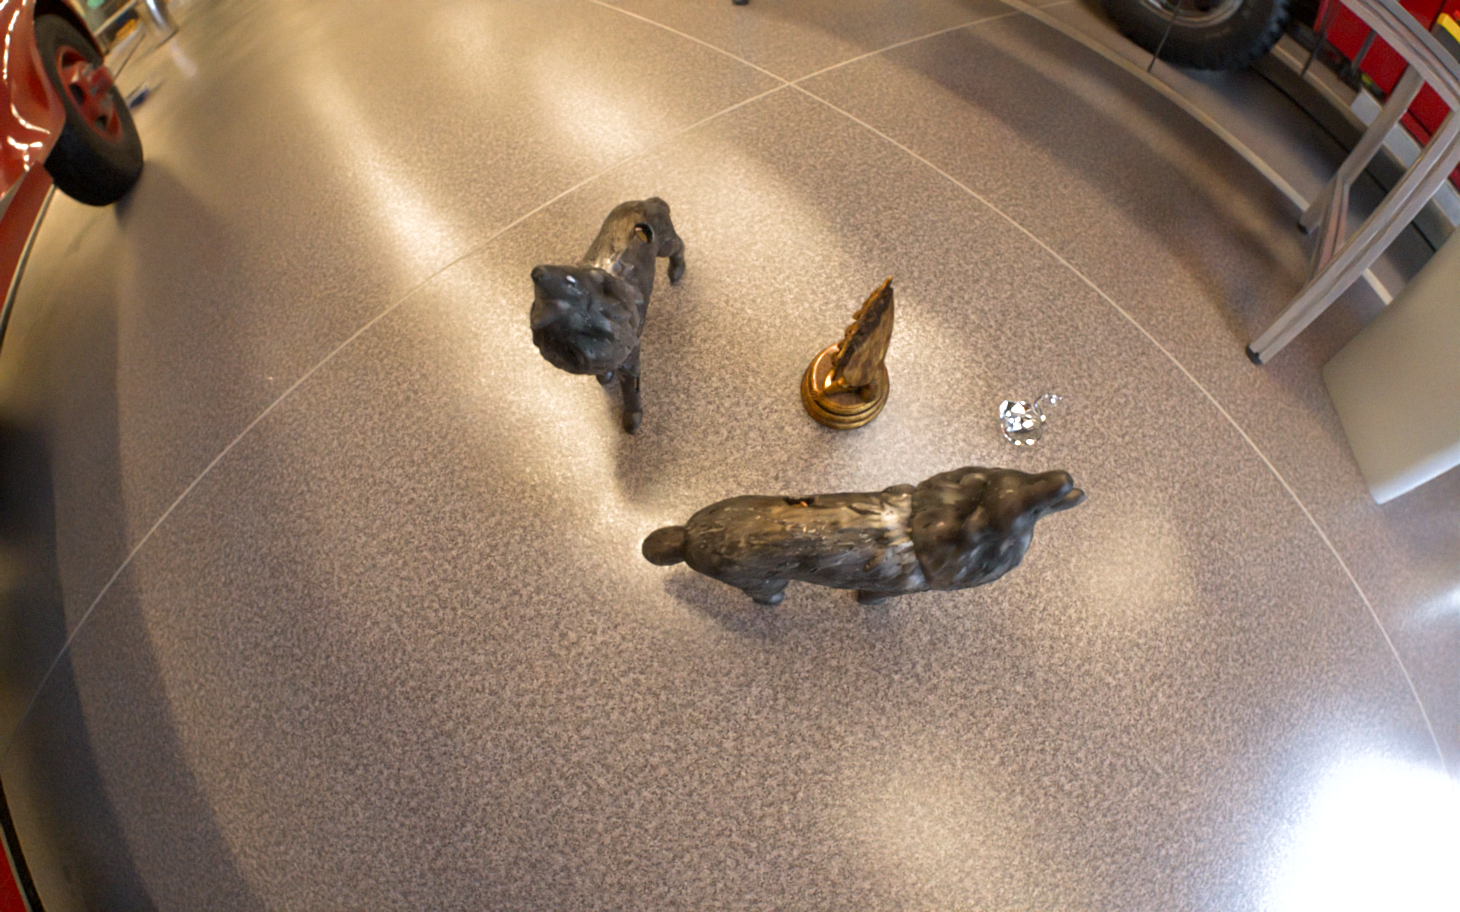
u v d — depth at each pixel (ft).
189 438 2.452
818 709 1.943
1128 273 2.790
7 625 1.837
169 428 2.487
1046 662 1.971
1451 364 1.372
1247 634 1.934
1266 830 1.518
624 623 2.081
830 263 2.766
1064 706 1.894
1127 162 3.272
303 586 2.120
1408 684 1.638
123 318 2.964
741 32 3.878
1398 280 3.084
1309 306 2.024
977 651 2.005
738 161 3.112
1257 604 1.986
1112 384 2.477
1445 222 4.127
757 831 1.763
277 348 2.674
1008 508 1.298
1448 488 2.134
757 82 3.508
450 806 1.775
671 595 2.123
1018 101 3.516
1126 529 2.177
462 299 2.732
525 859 1.704
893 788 1.812
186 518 2.247
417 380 2.537
